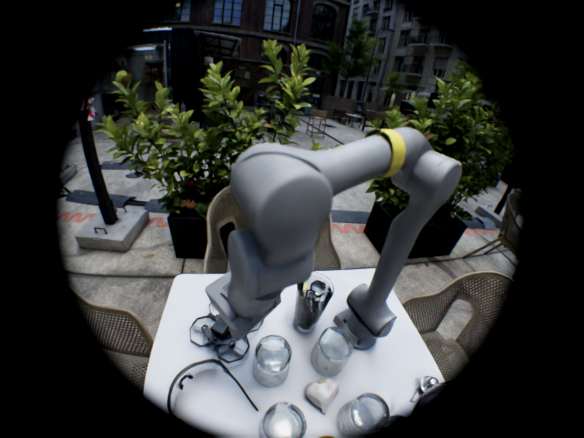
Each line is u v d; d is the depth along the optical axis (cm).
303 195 13.2
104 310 55.2
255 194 13.1
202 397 35.8
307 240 16.3
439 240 189.3
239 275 17.1
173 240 150.1
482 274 74.1
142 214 180.6
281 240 14.6
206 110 110.9
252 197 13.3
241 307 24.0
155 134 111.4
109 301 117.6
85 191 211.9
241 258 16.5
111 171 272.8
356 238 212.8
